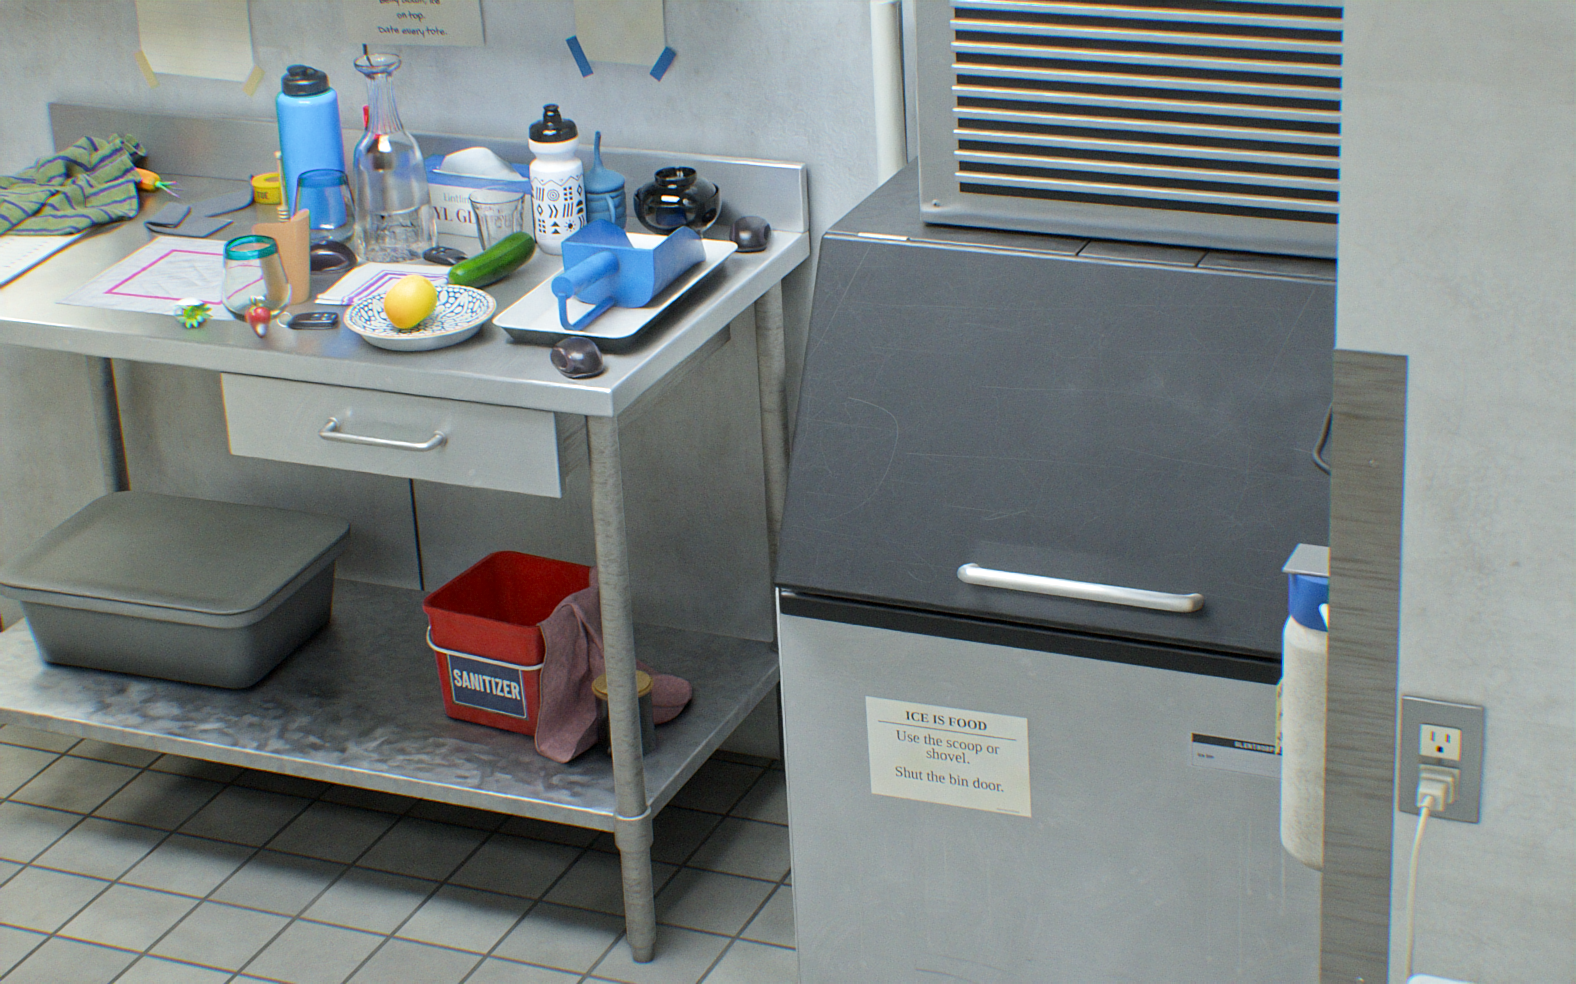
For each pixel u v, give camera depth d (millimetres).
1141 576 3469
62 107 4874
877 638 3637
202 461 5072
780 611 3675
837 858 3785
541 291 4191
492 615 4615
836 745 3720
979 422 3555
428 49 4593
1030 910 3700
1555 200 2468
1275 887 3551
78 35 4840
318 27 4656
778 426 4521
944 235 3641
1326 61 3394
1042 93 3542
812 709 3714
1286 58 3411
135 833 4729
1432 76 2469
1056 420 3521
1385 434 2602
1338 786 2750
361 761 4420
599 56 4476
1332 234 3469
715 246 4326
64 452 5184
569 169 4345
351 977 4326
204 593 4604
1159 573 3462
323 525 4808
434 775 4371
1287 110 3434
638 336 4076
